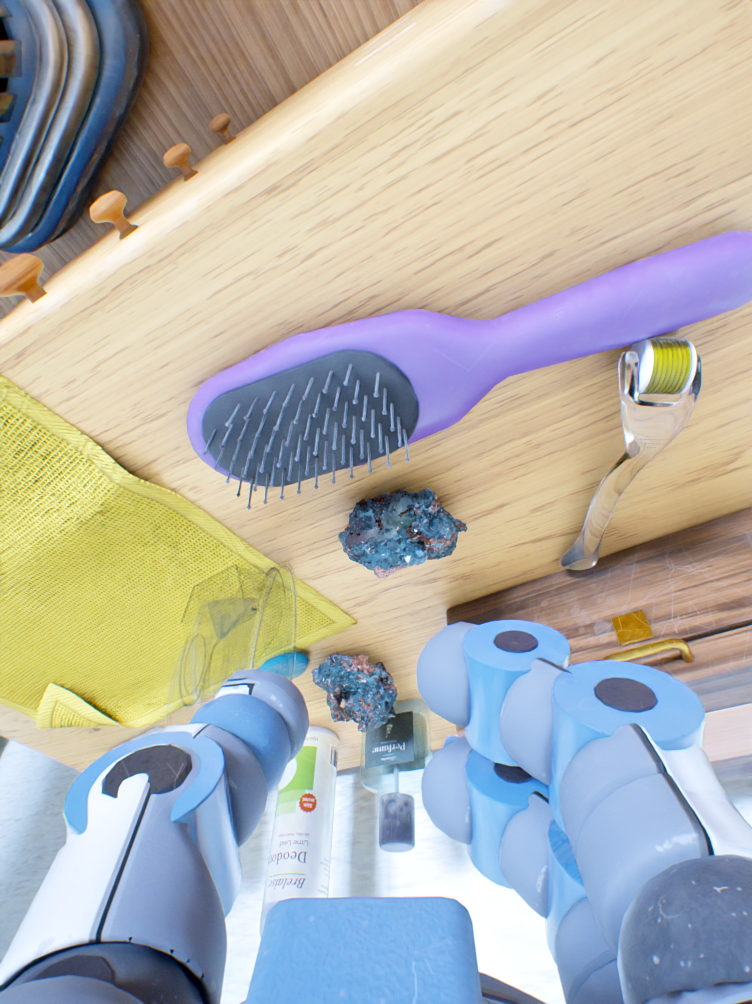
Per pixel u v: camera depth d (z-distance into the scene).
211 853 0.094
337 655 0.378
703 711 0.086
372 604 0.344
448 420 0.233
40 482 0.276
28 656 0.387
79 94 0.765
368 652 0.381
